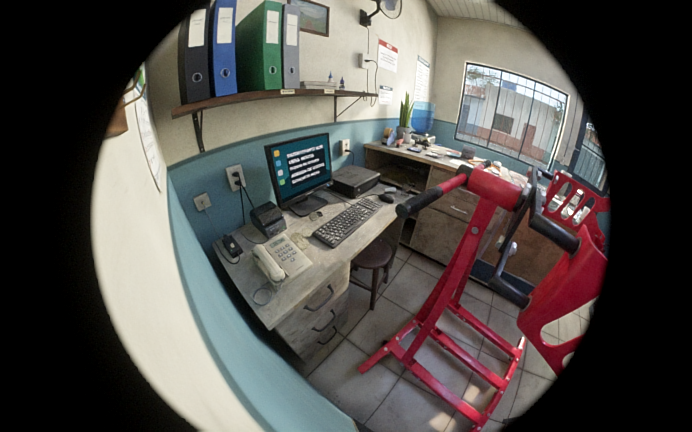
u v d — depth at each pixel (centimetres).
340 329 115.2
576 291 14.0
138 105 14.5
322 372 90.3
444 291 70.9
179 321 8.5
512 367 68.6
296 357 96.9
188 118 50.2
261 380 15.9
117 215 5.7
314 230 86.1
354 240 81.3
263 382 15.8
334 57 89.0
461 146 242.5
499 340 86.9
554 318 17.3
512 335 96.9
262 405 9.7
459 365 88.4
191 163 59.2
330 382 85.3
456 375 83.1
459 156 134.3
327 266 68.8
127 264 5.3
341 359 97.9
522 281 107.1
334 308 85.6
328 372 90.6
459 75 190.6
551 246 83.9
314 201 105.2
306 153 86.7
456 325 113.4
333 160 130.5
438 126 251.0
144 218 11.0
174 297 10.2
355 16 80.0
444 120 240.4
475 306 124.6
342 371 91.5
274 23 36.8
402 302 133.0
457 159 130.9
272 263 59.3
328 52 84.1
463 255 65.3
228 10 23.8
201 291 21.4
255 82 49.9
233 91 41.4
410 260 169.1
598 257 10.6
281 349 100.1
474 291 136.7
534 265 97.4
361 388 82.7
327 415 26.9
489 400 62.3
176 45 29.2
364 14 82.3
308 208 99.0
